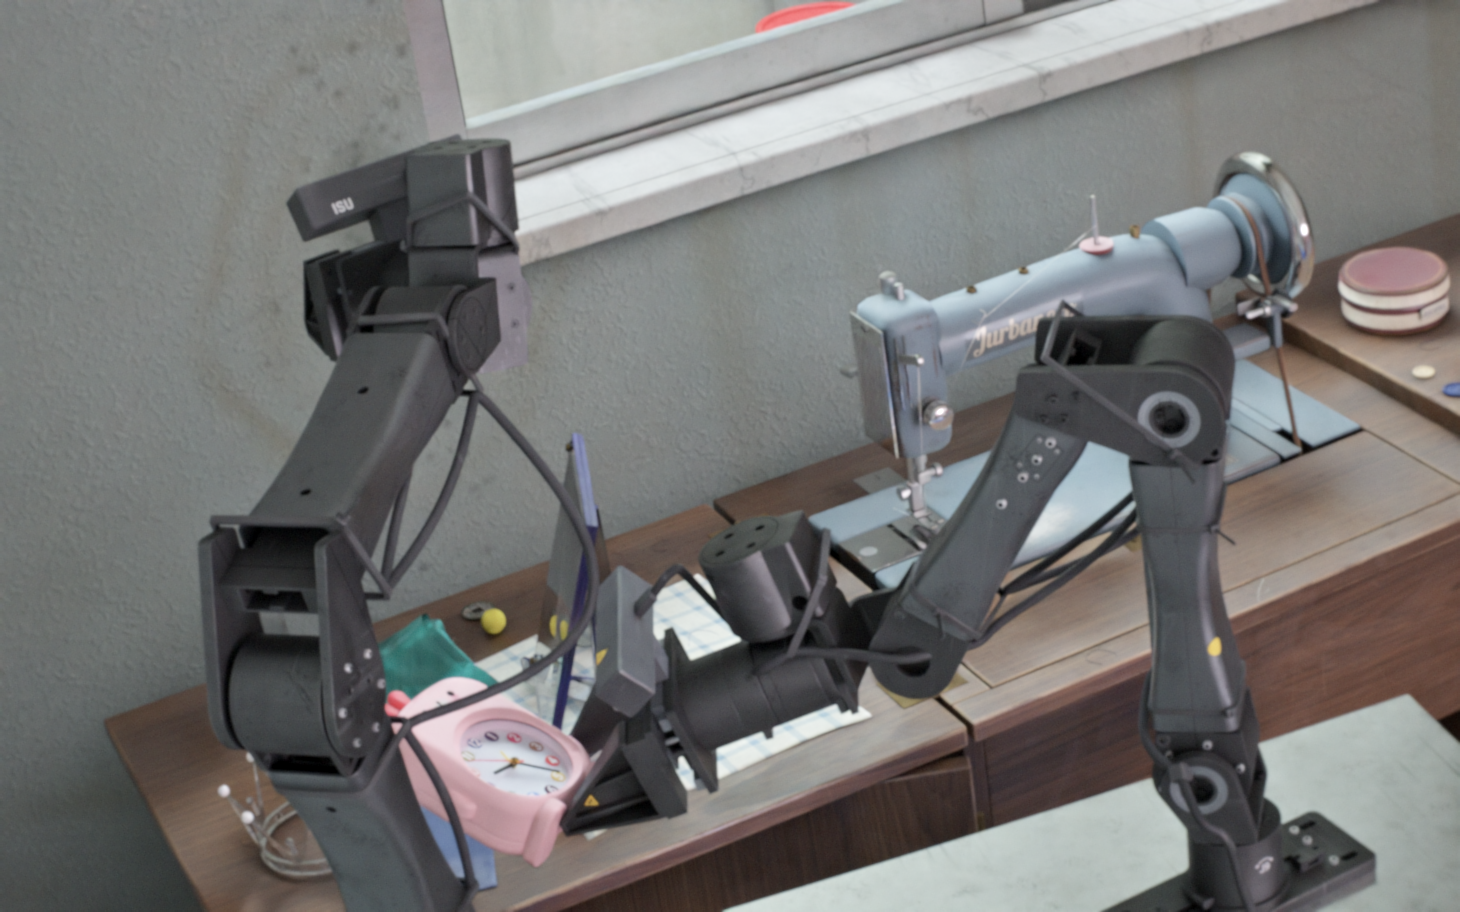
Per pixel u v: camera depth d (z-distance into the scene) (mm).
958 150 2416
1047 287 2184
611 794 1774
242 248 2150
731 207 2335
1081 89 2415
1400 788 1851
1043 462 1622
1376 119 2618
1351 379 2388
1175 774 1682
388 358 1545
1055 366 1578
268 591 1425
